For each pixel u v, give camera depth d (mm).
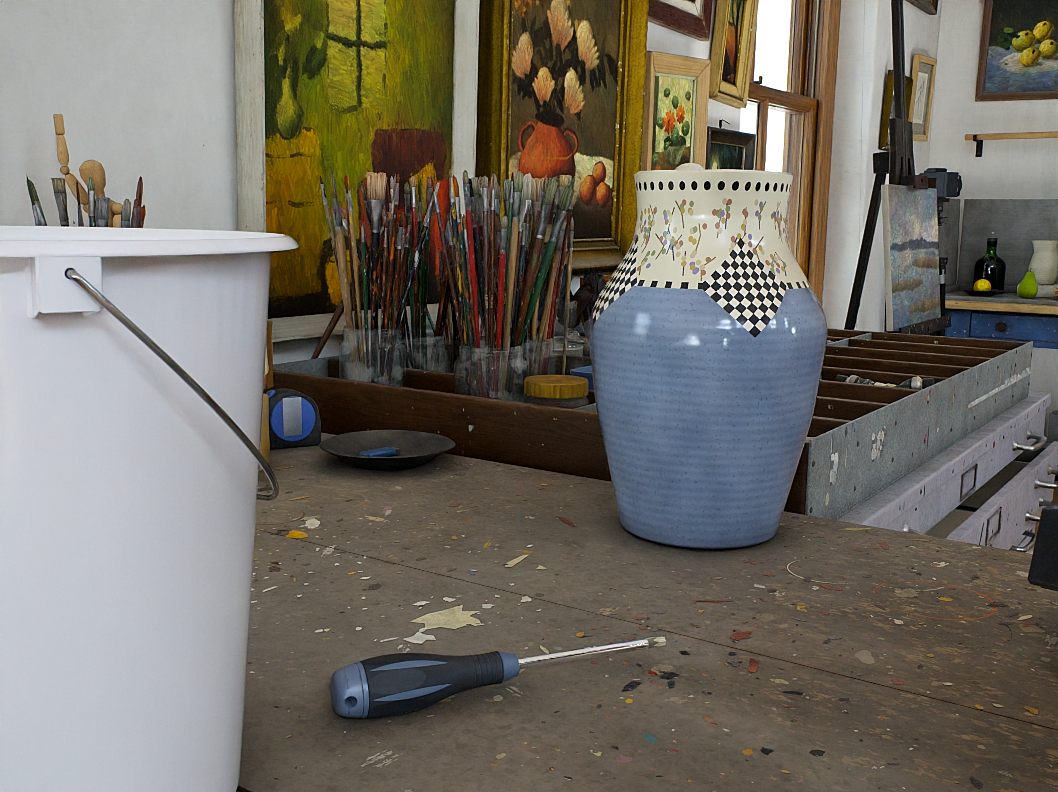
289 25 1622
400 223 1417
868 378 1572
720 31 2810
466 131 1961
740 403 869
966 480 1540
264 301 488
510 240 1306
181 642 452
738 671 679
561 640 724
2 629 397
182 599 448
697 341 858
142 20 1459
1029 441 1916
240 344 461
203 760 479
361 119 1769
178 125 1521
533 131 2172
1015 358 1845
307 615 761
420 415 1336
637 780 547
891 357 1820
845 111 3978
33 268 369
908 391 1408
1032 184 4401
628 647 672
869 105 3931
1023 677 680
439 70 1912
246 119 1576
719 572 867
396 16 1806
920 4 4186
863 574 869
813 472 1075
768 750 579
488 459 1286
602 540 947
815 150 3937
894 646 724
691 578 852
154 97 1485
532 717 613
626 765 562
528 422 1247
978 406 1651
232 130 1598
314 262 1723
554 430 1228
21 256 362
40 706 410
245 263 456
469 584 829
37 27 1342
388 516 1011
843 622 765
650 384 882
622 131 2439
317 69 1678
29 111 1343
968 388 1585
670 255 889
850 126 3975
